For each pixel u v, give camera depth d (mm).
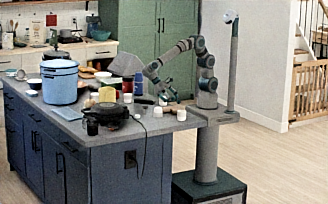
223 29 7066
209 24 7305
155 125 3621
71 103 4055
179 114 3718
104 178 3439
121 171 3496
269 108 6508
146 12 6893
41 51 6211
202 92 4085
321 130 6501
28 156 4433
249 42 6667
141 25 6901
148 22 6946
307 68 7057
